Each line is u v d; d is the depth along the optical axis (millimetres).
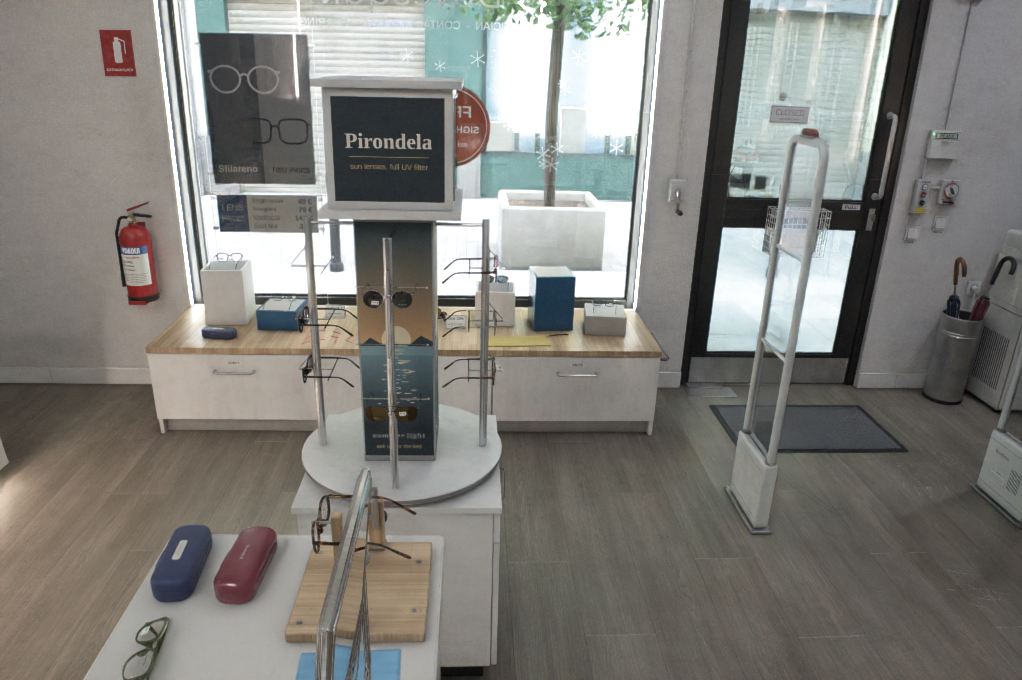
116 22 3362
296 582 1216
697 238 3907
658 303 3998
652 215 3821
